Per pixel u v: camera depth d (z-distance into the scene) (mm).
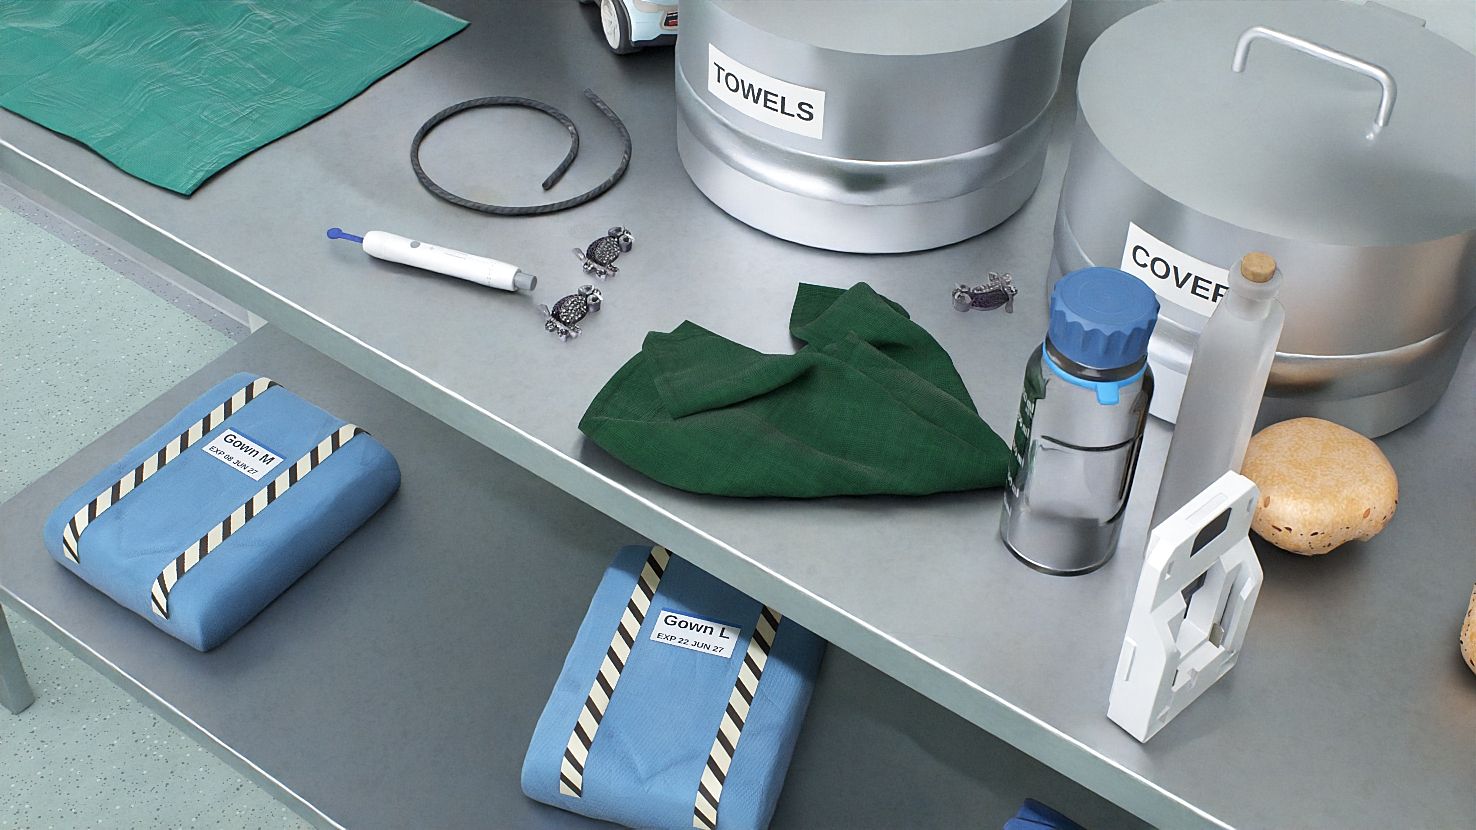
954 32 1157
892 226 1237
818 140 1197
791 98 1184
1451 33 1243
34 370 2422
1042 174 1330
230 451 1868
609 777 1610
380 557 1868
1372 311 1056
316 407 1929
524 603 1830
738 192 1258
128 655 1768
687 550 1082
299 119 1345
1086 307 950
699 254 1251
